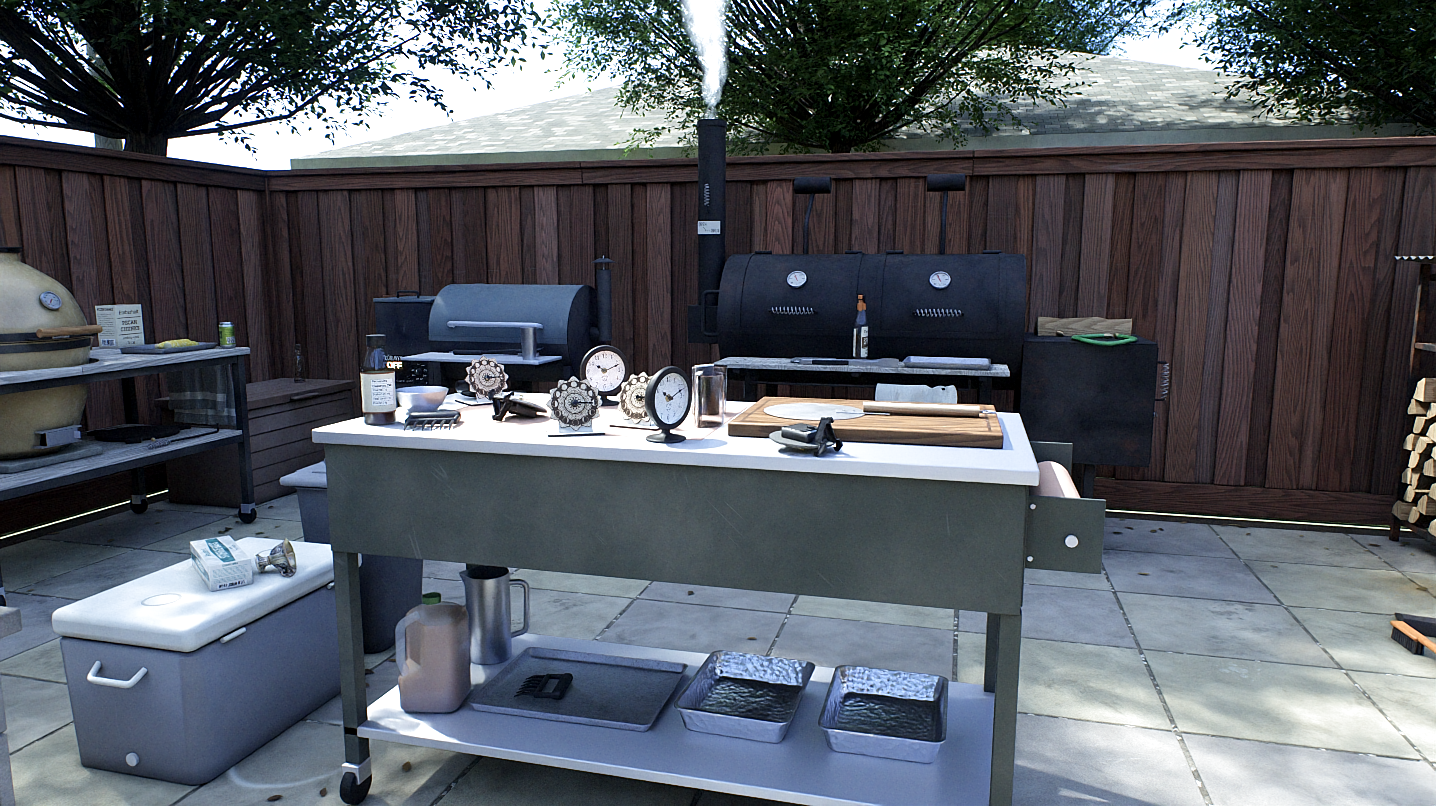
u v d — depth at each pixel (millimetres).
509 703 2263
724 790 1928
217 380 4548
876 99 9684
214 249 5499
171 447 4043
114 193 4838
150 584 2458
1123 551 4107
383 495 2027
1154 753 2415
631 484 1870
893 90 9820
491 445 1923
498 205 5496
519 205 5461
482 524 1973
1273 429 4590
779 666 2369
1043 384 3927
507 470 1939
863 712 2222
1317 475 4584
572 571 1934
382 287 5778
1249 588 3642
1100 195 4638
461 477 1970
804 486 1777
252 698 2388
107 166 4773
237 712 2340
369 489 2034
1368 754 2417
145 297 5067
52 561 3949
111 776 2298
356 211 5762
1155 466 4776
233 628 2307
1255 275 4513
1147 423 3843
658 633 3191
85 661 2269
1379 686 2799
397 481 2012
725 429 2041
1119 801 2199
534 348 4307
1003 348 3919
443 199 5583
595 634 3182
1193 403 4669
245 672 2357
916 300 3987
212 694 2254
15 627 1737
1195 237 4558
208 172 5408
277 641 2463
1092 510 1681
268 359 5983
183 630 2176
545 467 1915
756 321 4164
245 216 5726
